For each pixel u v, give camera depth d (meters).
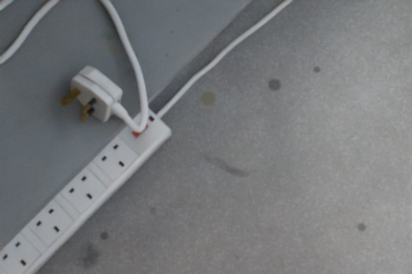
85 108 0.607
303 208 0.857
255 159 0.868
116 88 0.615
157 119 0.836
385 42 0.901
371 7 0.910
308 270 0.842
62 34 0.667
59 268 0.837
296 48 0.897
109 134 0.648
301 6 0.909
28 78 0.657
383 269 0.844
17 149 0.644
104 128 0.649
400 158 0.871
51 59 0.661
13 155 0.643
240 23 0.903
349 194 0.861
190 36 0.668
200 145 0.870
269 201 0.858
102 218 0.850
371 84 0.889
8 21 0.668
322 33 0.902
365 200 0.860
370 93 0.887
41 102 0.653
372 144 0.874
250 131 0.875
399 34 0.903
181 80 0.886
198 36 0.669
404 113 0.883
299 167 0.867
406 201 0.861
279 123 0.877
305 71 0.891
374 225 0.854
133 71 0.661
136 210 0.852
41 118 0.650
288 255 0.845
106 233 0.846
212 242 0.846
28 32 0.662
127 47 0.651
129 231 0.847
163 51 0.665
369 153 0.872
